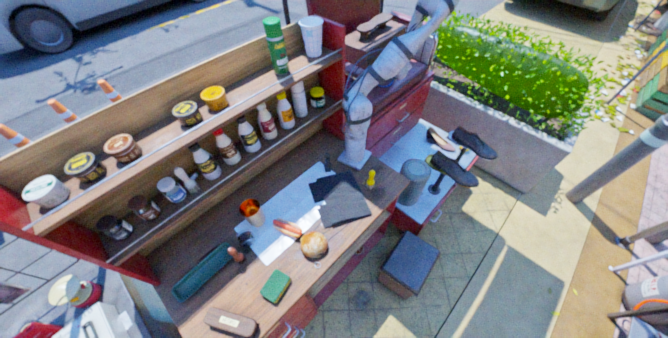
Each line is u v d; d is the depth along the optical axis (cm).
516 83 159.5
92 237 67.0
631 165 148.1
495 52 157.6
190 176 83.6
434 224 179.8
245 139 83.6
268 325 77.2
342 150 120.2
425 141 181.4
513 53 152.6
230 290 83.3
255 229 96.2
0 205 44.9
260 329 76.5
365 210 99.1
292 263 88.7
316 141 123.8
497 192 195.5
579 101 140.1
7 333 72.7
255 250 91.3
